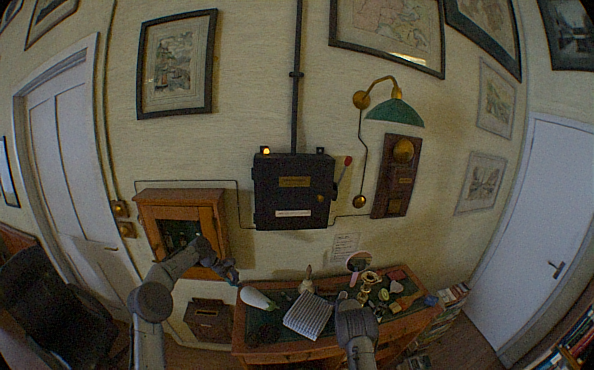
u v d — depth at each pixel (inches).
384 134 26.99
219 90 21.90
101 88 17.41
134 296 9.55
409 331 25.87
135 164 23.19
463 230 39.25
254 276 33.32
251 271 32.78
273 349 20.47
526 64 24.02
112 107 19.45
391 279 32.78
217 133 23.85
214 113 22.86
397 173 26.90
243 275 32.93
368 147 27.40
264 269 32.95
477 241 43.44
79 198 25.93
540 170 27.13
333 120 25.34
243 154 25.36
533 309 21.09
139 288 9.96
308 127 25.27
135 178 23.90
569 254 14.20
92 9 11.48
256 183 23.25
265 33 19.96
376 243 34.52
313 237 31.72
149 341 8.21
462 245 41.79
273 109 23.82
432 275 43.73
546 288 19.12
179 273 14.52
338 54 22.08
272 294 30.27
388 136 26.28
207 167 25.24
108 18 13.22
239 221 28.53
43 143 19.32
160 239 24.08
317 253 33.14
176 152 23.79
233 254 30.92
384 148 27.11
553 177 22.47
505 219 40.03
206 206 23.42
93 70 16.04
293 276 34.51
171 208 22.69
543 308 17.42
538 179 27.98
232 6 17.76
